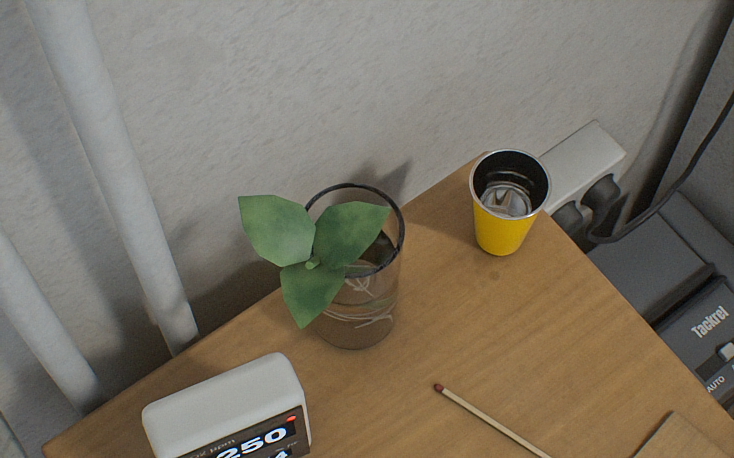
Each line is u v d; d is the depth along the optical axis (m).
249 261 0.775
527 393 0.657
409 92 0.736
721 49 1.020
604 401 0.655
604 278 0.693
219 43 0.562
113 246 0.644
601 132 0.998
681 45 1.010
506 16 0.742
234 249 0.746
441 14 0.684
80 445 0.641
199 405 0.558
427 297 0.686
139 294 0.708
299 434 0.598
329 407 0.654
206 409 0.557
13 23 0.456
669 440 0.639
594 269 0.695
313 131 0.694
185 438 0.550
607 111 1.015
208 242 0.716
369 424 0.649
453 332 0.676
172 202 0.650
